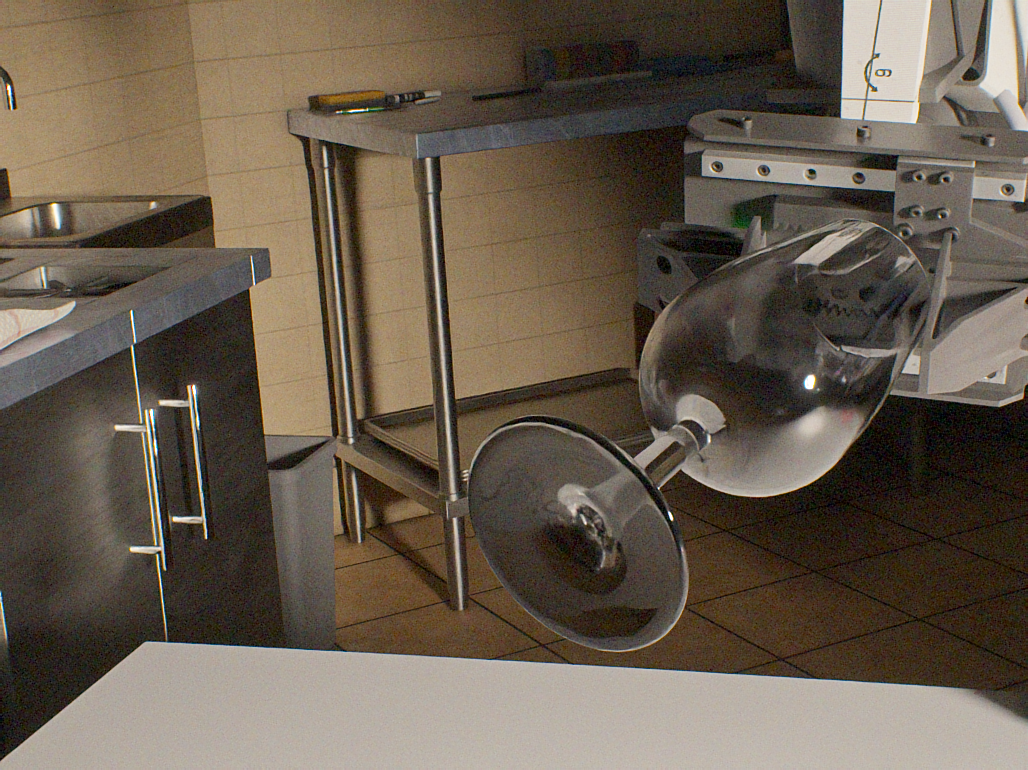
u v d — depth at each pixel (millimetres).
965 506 3827
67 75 3096
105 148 3218
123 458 1835
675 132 4099
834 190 582
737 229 590
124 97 3279
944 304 560
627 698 1280
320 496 3176
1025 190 563
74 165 3120
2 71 2629
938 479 4010
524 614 3384
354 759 1214
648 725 1236
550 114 3290
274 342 3731
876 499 3903
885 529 3718
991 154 555
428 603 3468
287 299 3726
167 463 1924
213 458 2026
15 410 1648
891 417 3831
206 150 3581
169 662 1394
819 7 609
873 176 570
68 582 1740
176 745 1252
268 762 1217
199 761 1226
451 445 3337
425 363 3909
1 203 2853
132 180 3310
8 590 1644
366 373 3846
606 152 4022
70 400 1737
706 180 594
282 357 3746
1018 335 556
